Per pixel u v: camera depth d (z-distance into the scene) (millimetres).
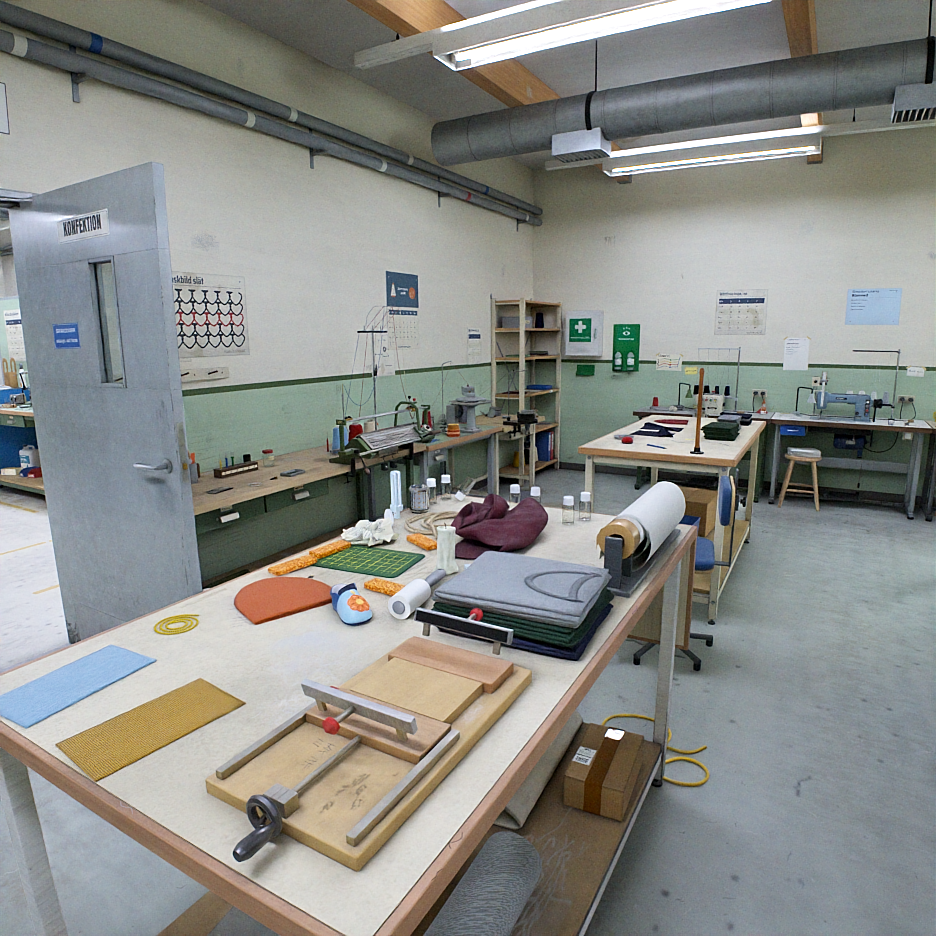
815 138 4201
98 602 2755
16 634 3187
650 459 3231
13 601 3602
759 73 3154
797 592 3644
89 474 2593
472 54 2918
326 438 4305
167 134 3060
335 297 4242
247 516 3104
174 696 1016
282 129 3556
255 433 3762
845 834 1835
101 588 2718
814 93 3064
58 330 2518
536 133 3811
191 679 1073
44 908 1106
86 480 2614
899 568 3977
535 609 1147
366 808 743
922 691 2579
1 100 2404
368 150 4371
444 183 5051
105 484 2543
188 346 3300
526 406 7063
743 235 5780
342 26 3443
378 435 3678
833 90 3020
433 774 803
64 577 2990
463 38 2779
